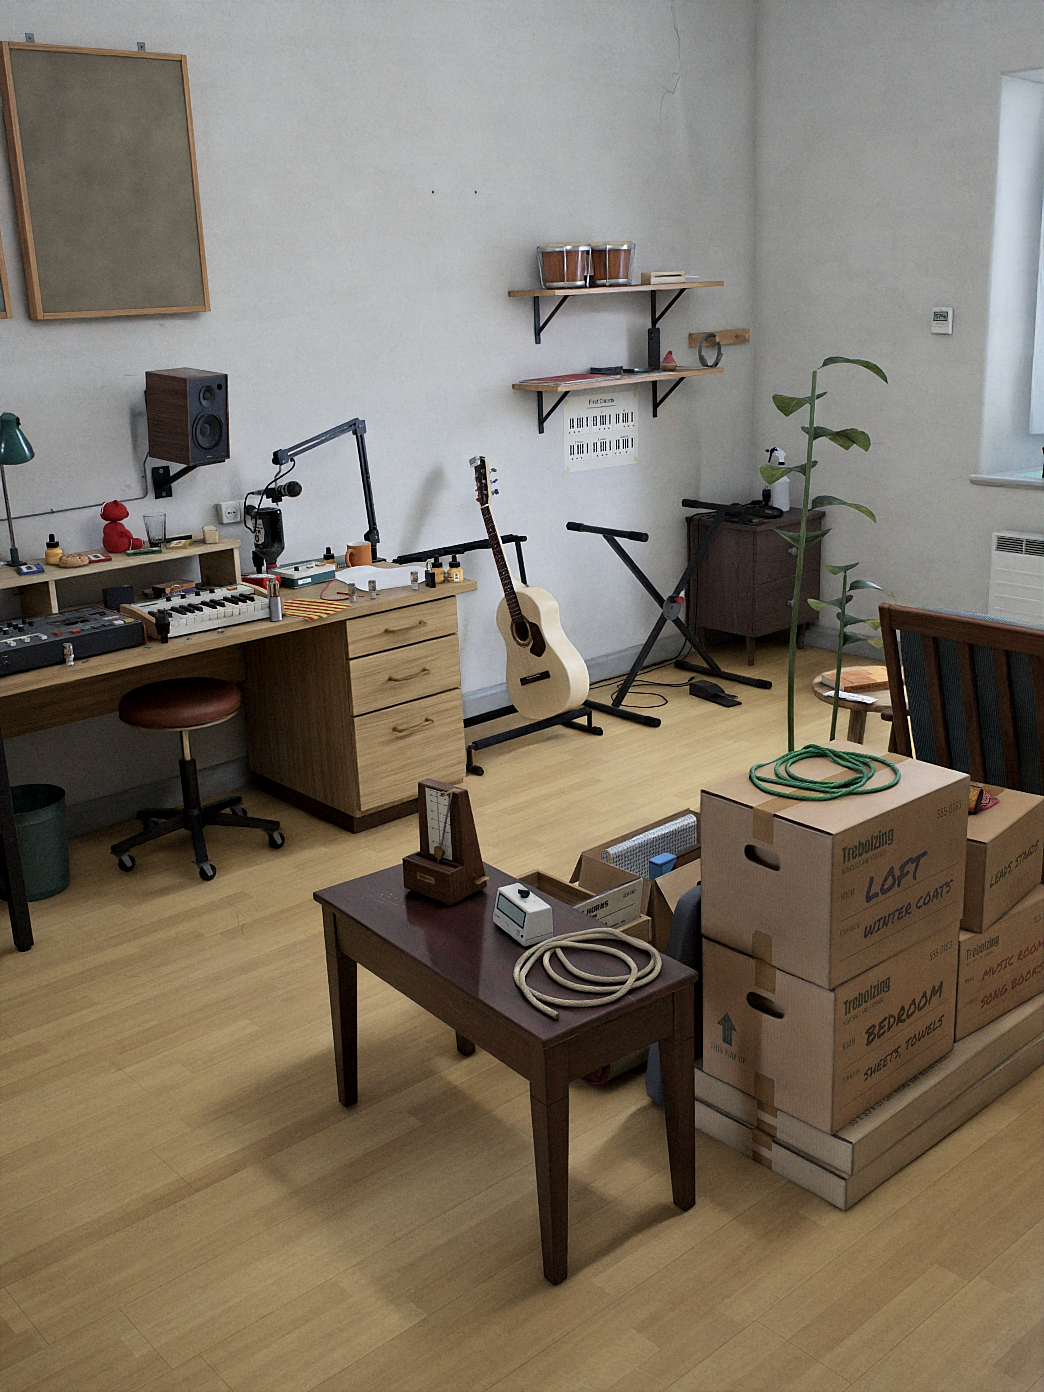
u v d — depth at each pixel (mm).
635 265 5657
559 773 4874
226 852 4319
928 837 2592
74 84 3996
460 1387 2214
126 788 4594
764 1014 2629
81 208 4073
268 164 4511
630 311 5686
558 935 2621
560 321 5450
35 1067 3172
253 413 4643
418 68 4813
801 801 2545
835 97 5646
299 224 4624
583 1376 2226
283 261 4611
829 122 5691
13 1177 2783
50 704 4261
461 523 5314
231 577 4428
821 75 5672
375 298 4873
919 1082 2728
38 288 4035
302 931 3777
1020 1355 2232
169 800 4691
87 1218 2652
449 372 5143
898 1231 2526
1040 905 2957
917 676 3404
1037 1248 2469
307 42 4520
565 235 5385
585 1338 2305
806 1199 2622
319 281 4714
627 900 3210
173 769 4696
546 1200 2383
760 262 6098
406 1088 3031
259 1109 2977
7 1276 2505
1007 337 5438
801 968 2522
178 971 3586
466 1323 2348
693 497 6146
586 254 5309
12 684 3510
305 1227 2602
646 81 5510
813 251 5882
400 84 4778
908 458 5755
